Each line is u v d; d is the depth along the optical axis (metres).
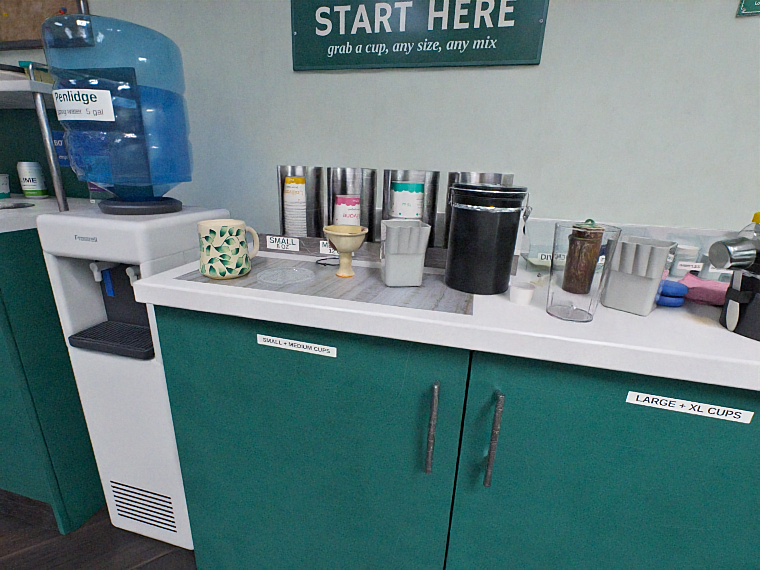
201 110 1.184
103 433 1.038
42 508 1.125
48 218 0.860
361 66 1.018
